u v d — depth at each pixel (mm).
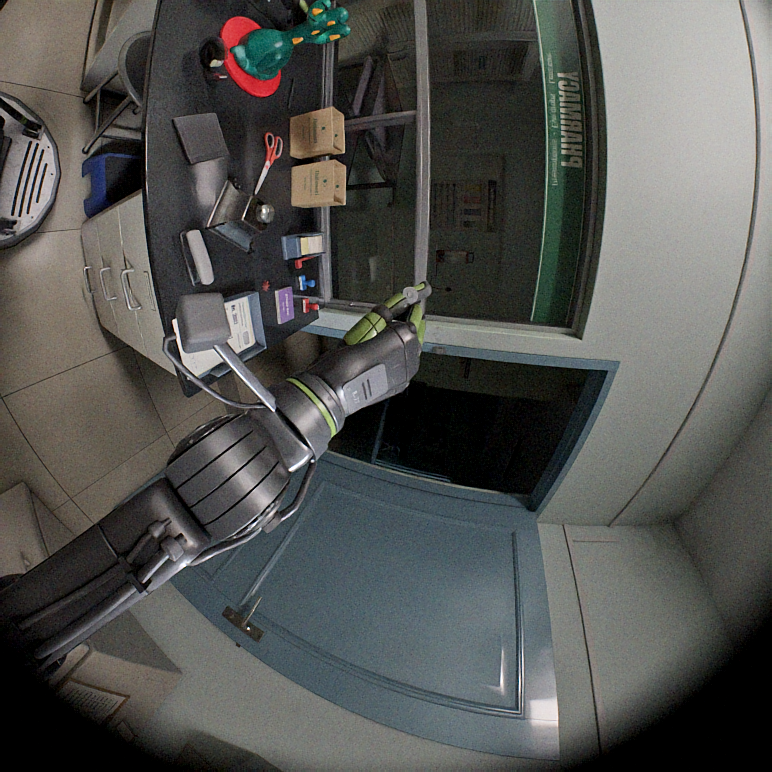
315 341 2683
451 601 553
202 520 89
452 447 6124
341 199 763
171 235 392
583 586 530
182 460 95
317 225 904
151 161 324
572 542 728
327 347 2777
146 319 468
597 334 636
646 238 514
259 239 631
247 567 641
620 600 414
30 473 401
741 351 412
